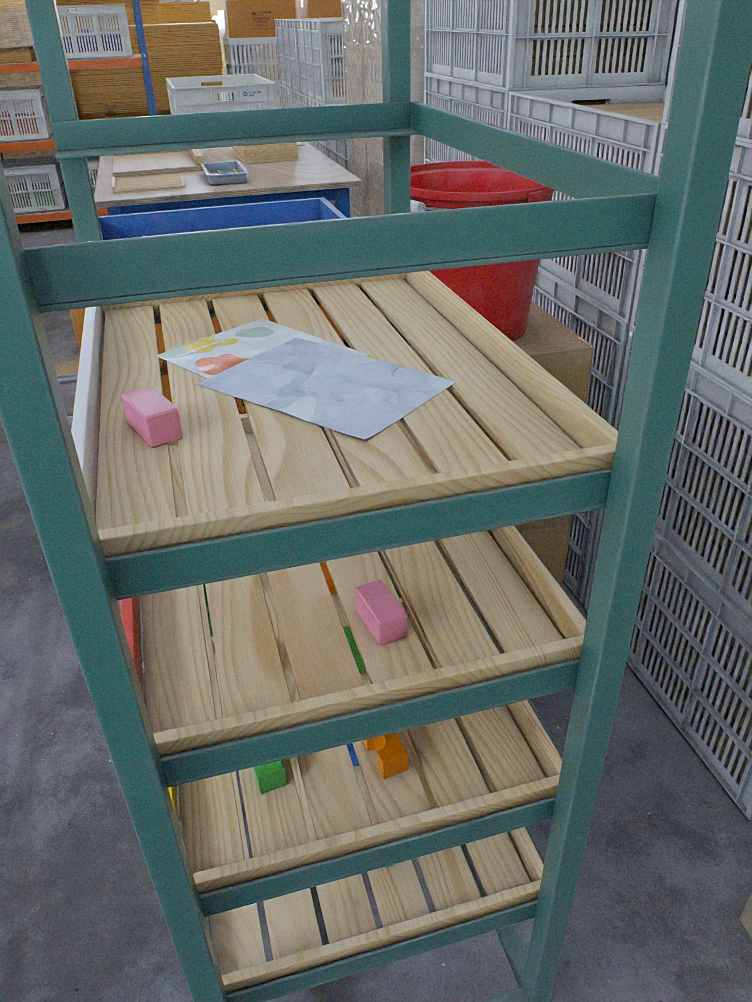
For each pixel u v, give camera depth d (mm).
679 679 1496
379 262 443
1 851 1324
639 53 1808
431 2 2116
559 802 783
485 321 817
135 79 5529
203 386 753
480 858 968
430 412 696
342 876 759
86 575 463
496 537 871
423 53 2418
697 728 1474
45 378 395
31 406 400
